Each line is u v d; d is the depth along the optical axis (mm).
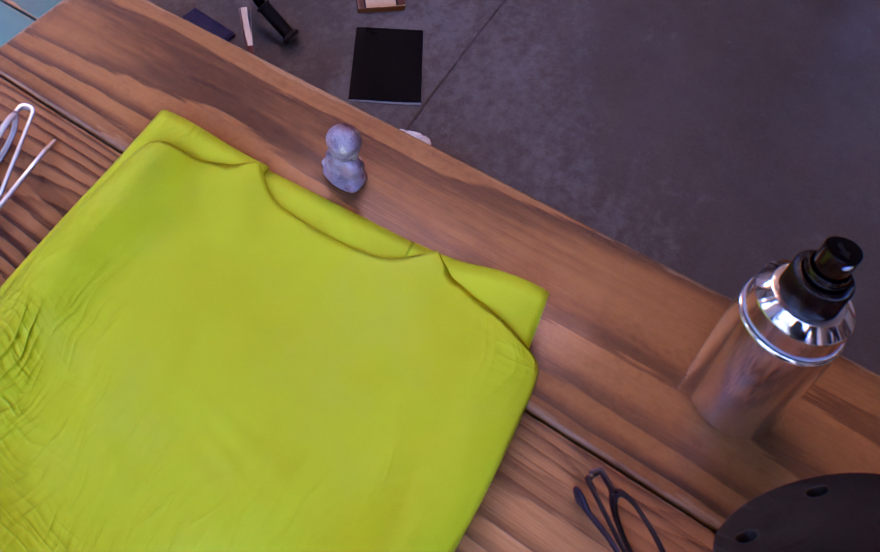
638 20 1790
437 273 527
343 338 499
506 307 495
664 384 487
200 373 480
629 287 533
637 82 1658
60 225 539
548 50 1730
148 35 717
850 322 391
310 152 620
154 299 513
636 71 1680
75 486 435
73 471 441
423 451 427
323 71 1701
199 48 704
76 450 448
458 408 442
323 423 458
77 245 521
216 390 472
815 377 408
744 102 1613
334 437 451
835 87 1636
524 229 567
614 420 473
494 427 436
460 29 1783
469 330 483
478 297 505
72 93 669
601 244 557
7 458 442
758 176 1485
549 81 1666
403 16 1817
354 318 509
